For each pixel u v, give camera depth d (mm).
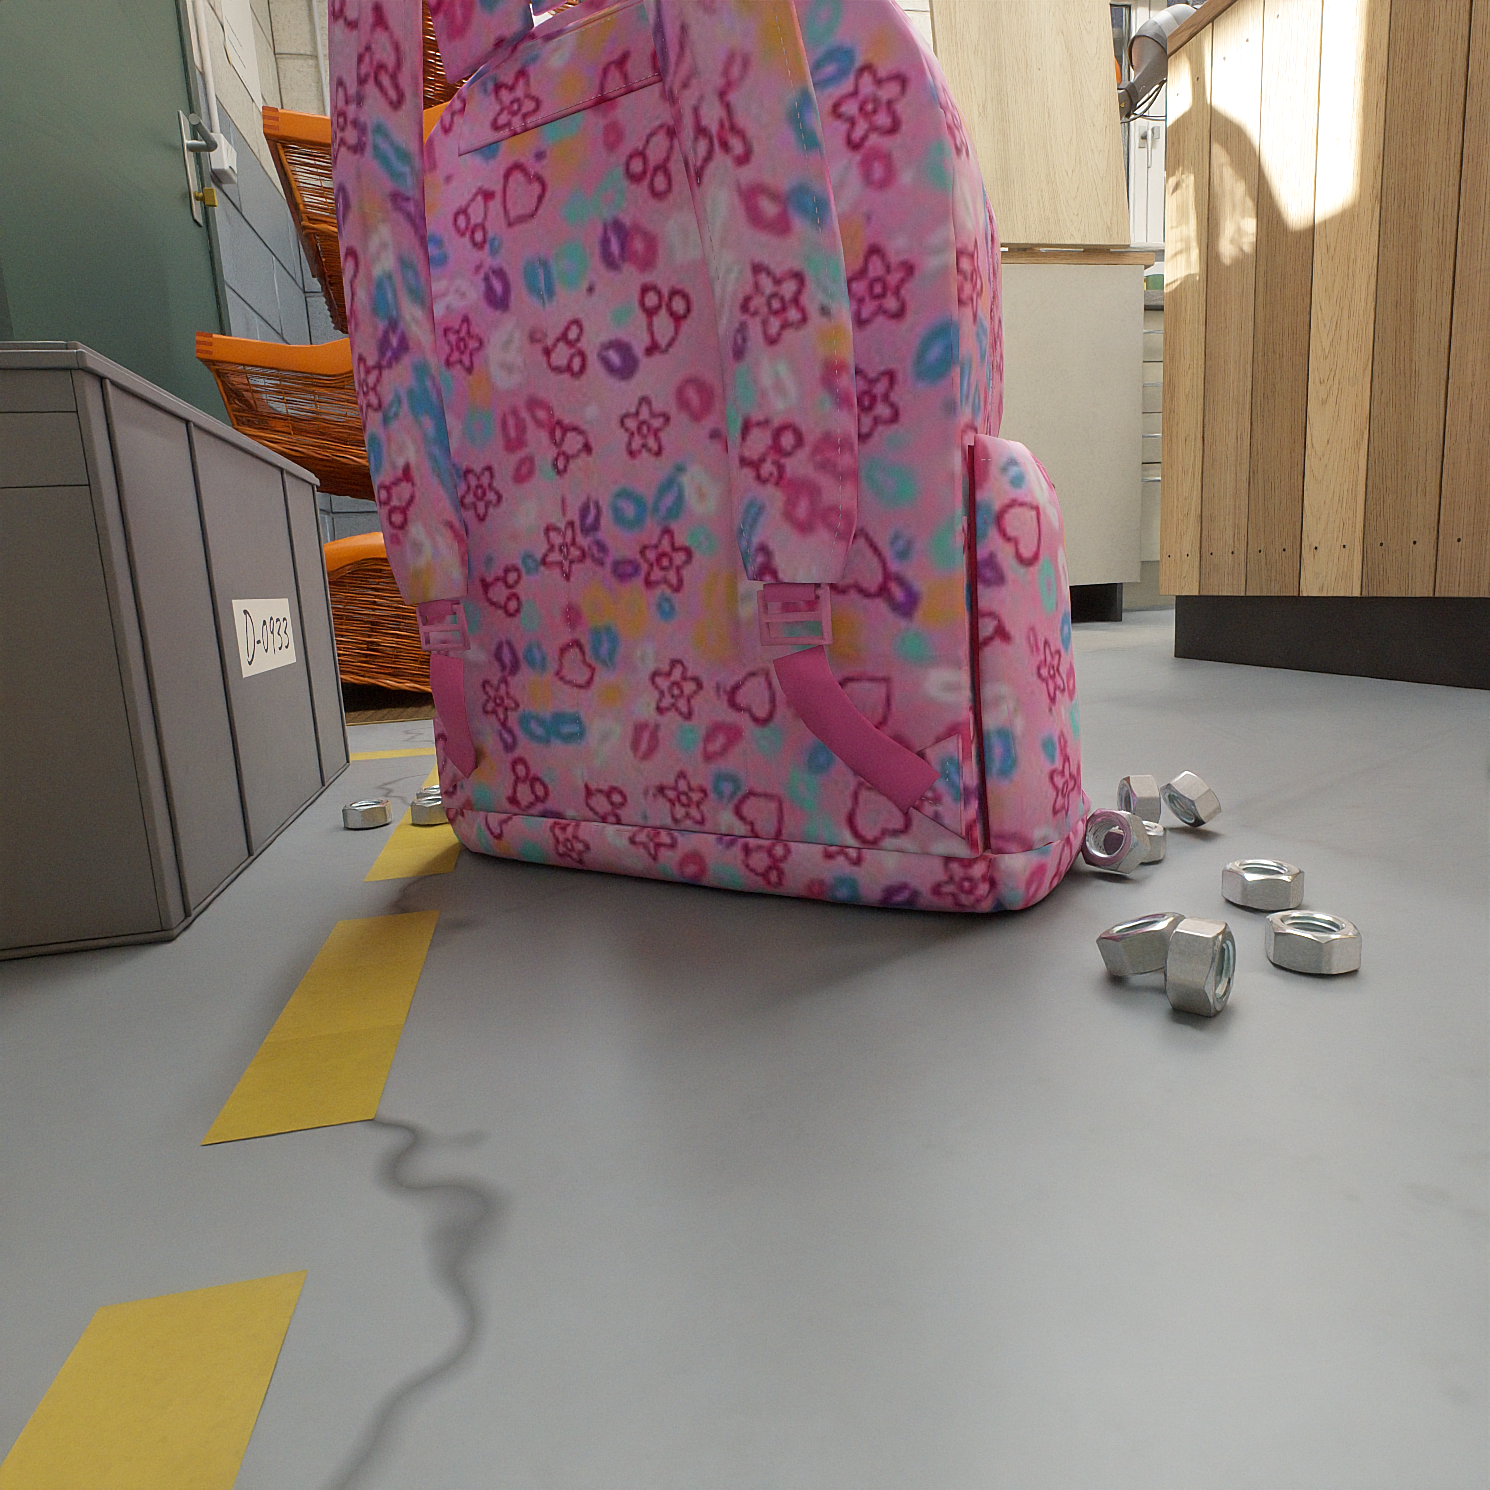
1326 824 565
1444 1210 234
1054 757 434
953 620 410
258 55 2513
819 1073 314
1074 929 425
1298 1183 247
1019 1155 265
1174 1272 218
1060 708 440
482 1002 383
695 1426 185
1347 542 1161
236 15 2323
